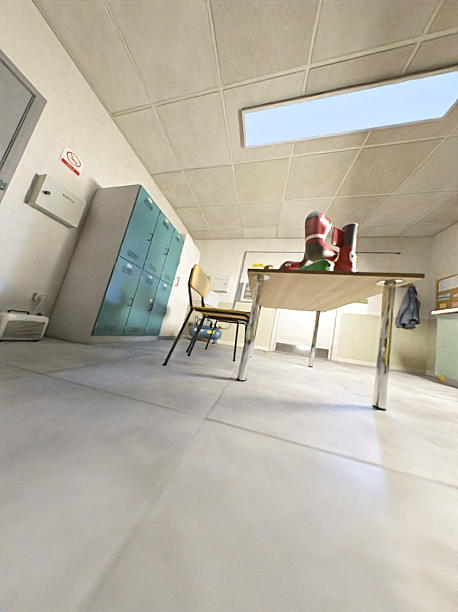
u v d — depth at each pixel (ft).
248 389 2.375
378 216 7.739
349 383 3.630
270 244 10.523
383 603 0.521
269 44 3.562
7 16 3.173
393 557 0.642
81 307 4.417
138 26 3.550
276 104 4.412
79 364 2.513
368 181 6.189
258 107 4.523
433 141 4.806
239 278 10.571
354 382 3.804
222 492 0.812
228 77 4.099
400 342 8.067
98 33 3.704
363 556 0.633
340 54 3.572
